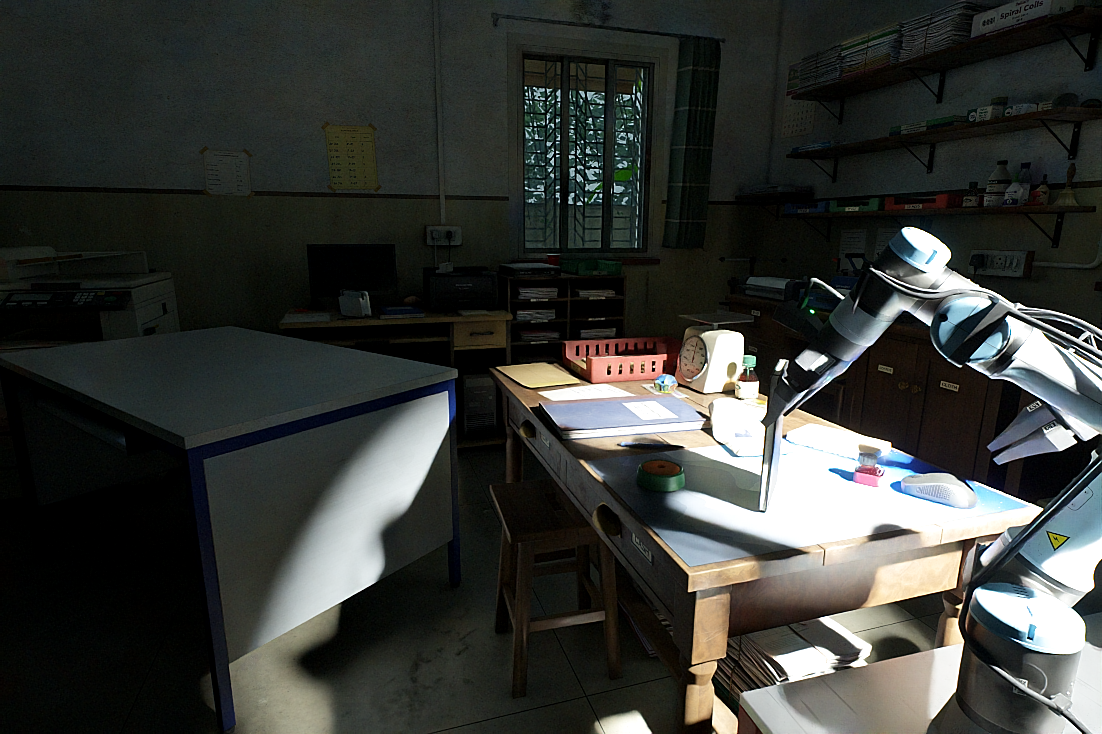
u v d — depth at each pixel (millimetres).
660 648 1499
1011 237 2627
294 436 1482
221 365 1926
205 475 1322
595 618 1600
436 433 1872
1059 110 2190
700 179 3830
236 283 3281
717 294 4194
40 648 1747
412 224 3490
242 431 1366
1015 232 2610
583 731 1465
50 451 2229
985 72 2691
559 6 3483
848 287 2988
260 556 1453
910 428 2496
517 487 1732
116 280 2566
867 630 1841
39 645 1759
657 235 3963
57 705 1540
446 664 1687
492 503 2675
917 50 2735
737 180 4057
